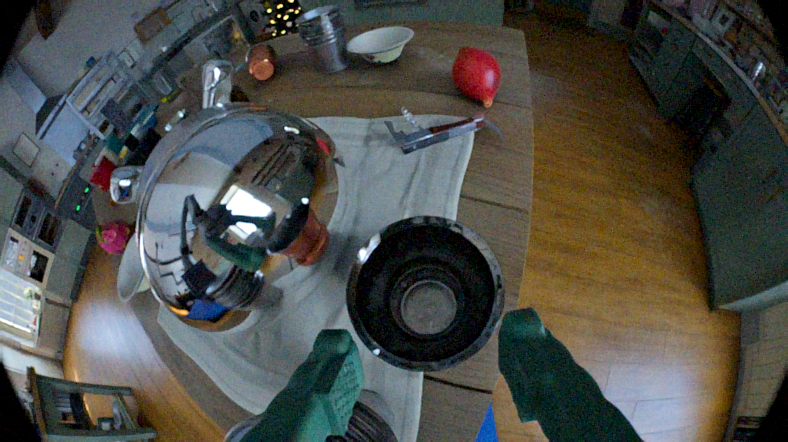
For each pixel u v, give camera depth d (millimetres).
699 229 764
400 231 136
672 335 598
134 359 928
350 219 172
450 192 254
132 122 1262
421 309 199
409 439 150
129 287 229
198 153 78
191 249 78
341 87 393
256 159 94
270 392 181
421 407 165
